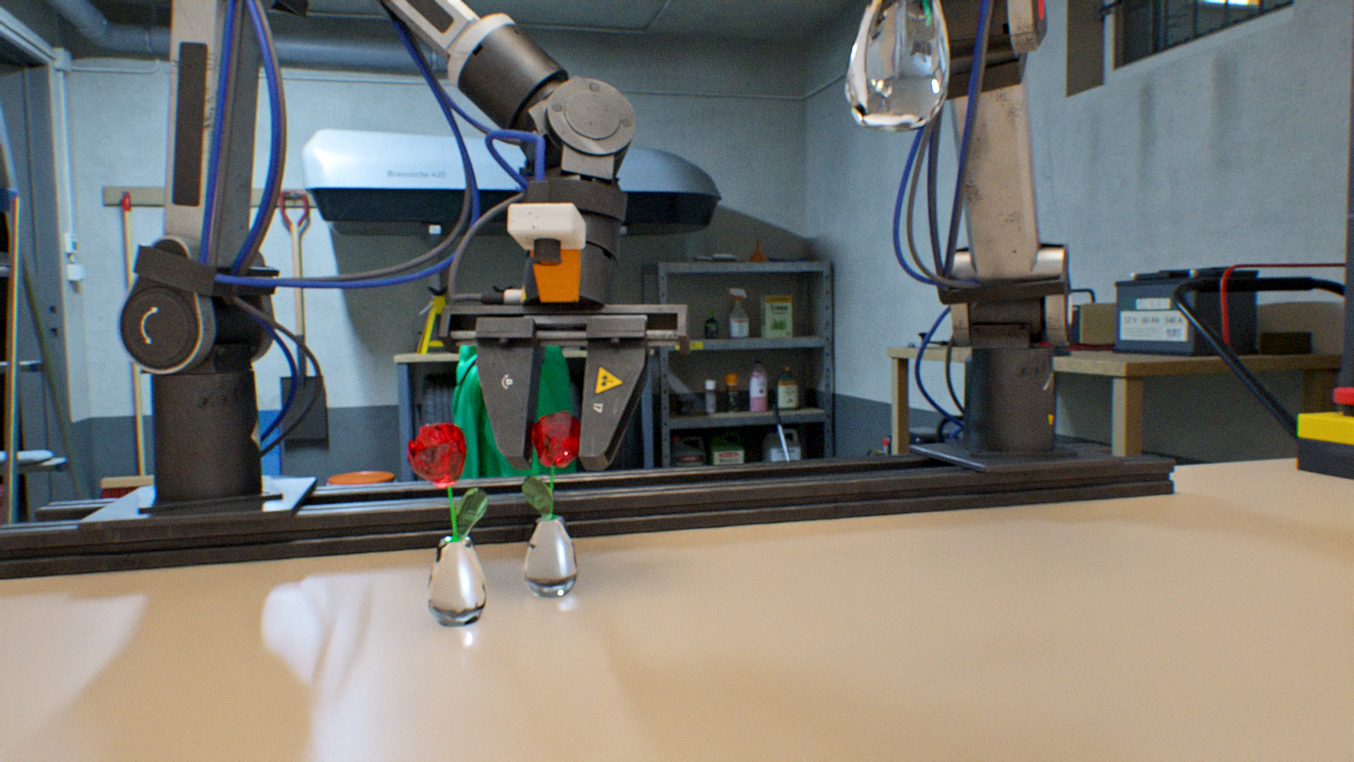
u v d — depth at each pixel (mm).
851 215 4460
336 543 654
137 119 4180
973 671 425
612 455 555
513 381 554
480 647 467
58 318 3887
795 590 553
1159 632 470
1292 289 1889
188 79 636
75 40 4102
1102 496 794
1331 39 2080
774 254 4952
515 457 538
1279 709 379
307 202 4314
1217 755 341
